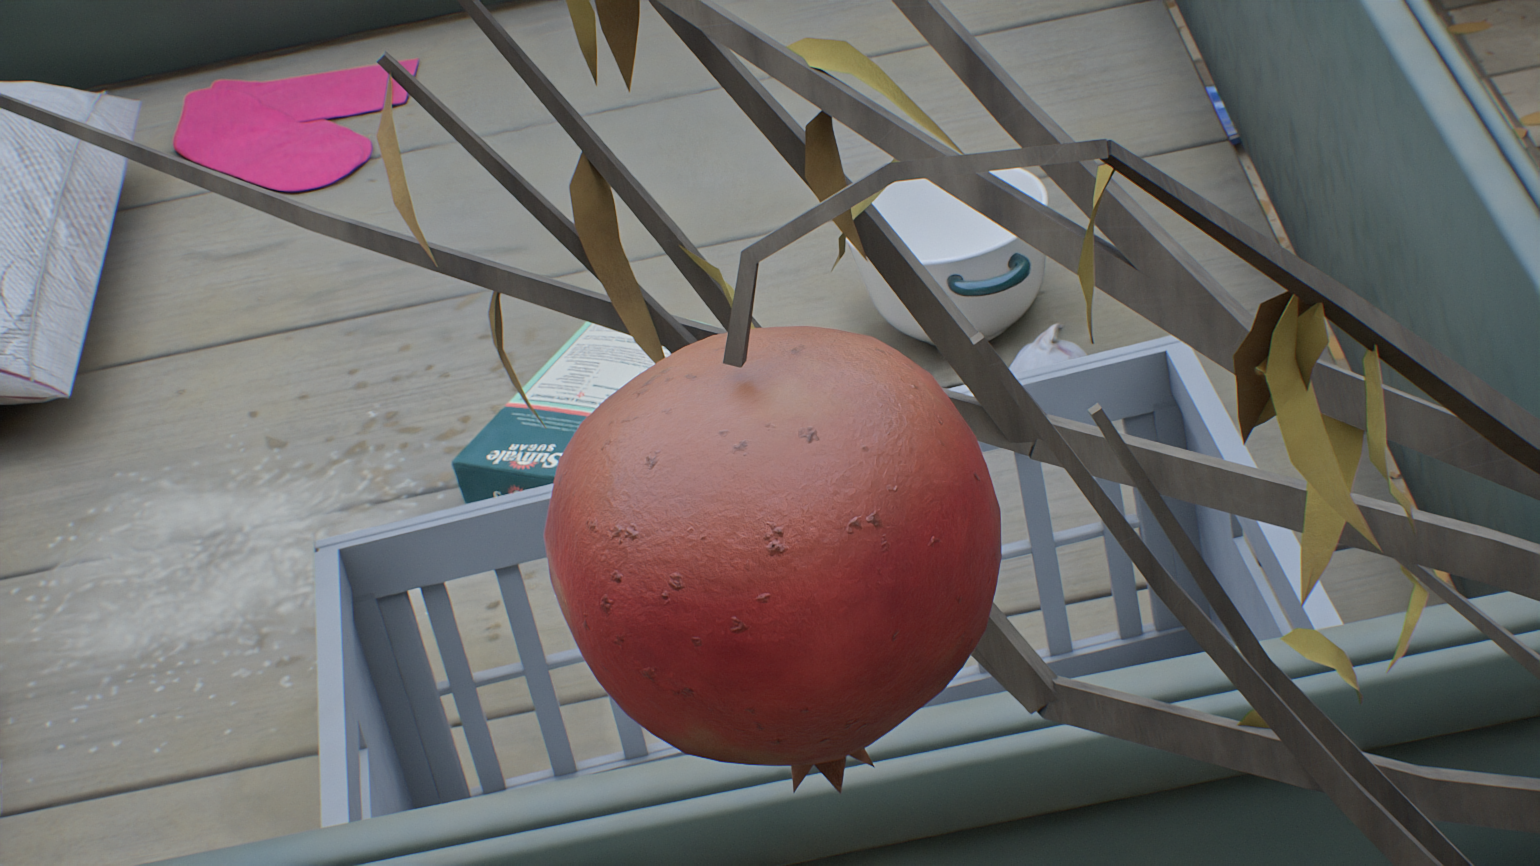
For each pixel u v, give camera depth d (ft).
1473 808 2.908
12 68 8.227
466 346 6.708
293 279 7.138
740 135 7.349
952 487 1.800
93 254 7.008
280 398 6.663
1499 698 3.560
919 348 6.341
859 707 1.800
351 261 7.162
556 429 6.063
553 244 7.045
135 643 5.938
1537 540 4.499
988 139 7.089
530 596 5.822
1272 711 2.528
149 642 5.932
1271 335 2.052
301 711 5.639
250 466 6.437
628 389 1.845
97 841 5.414
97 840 5.417
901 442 1.782
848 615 1.758
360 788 4.439
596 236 2.553
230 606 5.984
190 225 7.489
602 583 1.784
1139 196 6.722
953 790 3.564
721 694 1.783
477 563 4.908
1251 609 4.762
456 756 5.108
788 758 1.838
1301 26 5.668
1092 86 7.223
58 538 6.331
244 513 6.278
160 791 5.507
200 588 6.064
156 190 7.699
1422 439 2.406
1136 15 7.509
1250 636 2.565
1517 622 3.562
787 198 7.024
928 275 2.580
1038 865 3.684
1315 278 2.011
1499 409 2.224
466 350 6.692
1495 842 3.725
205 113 7.950
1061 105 7.169
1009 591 5.547
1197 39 7.183
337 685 4.526
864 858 3.656
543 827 3.592
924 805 3.572
